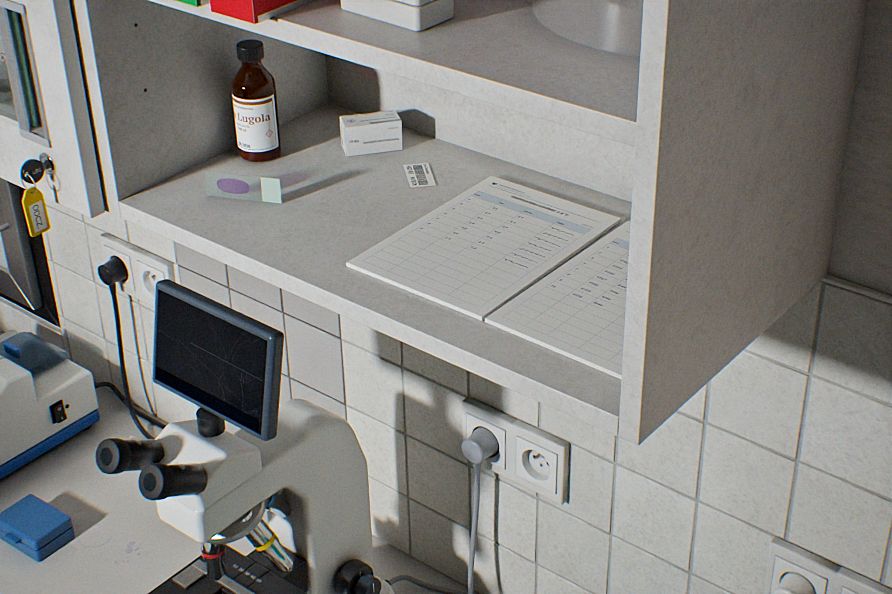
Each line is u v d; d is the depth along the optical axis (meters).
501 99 0.959
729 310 1.040
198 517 1.353
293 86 1.432
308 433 1.456
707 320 1.012
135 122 1.277
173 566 1.761
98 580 1.741
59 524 1.782
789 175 1.048
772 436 1.297
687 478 1.392
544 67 0.977
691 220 0.934
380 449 1.712
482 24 1.054
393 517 1.757
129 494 1.887
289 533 1.533
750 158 0.980
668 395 0.999
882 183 1.120
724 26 0.880
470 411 1.550
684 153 0.893
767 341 1.253
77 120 1.248
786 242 1.088
